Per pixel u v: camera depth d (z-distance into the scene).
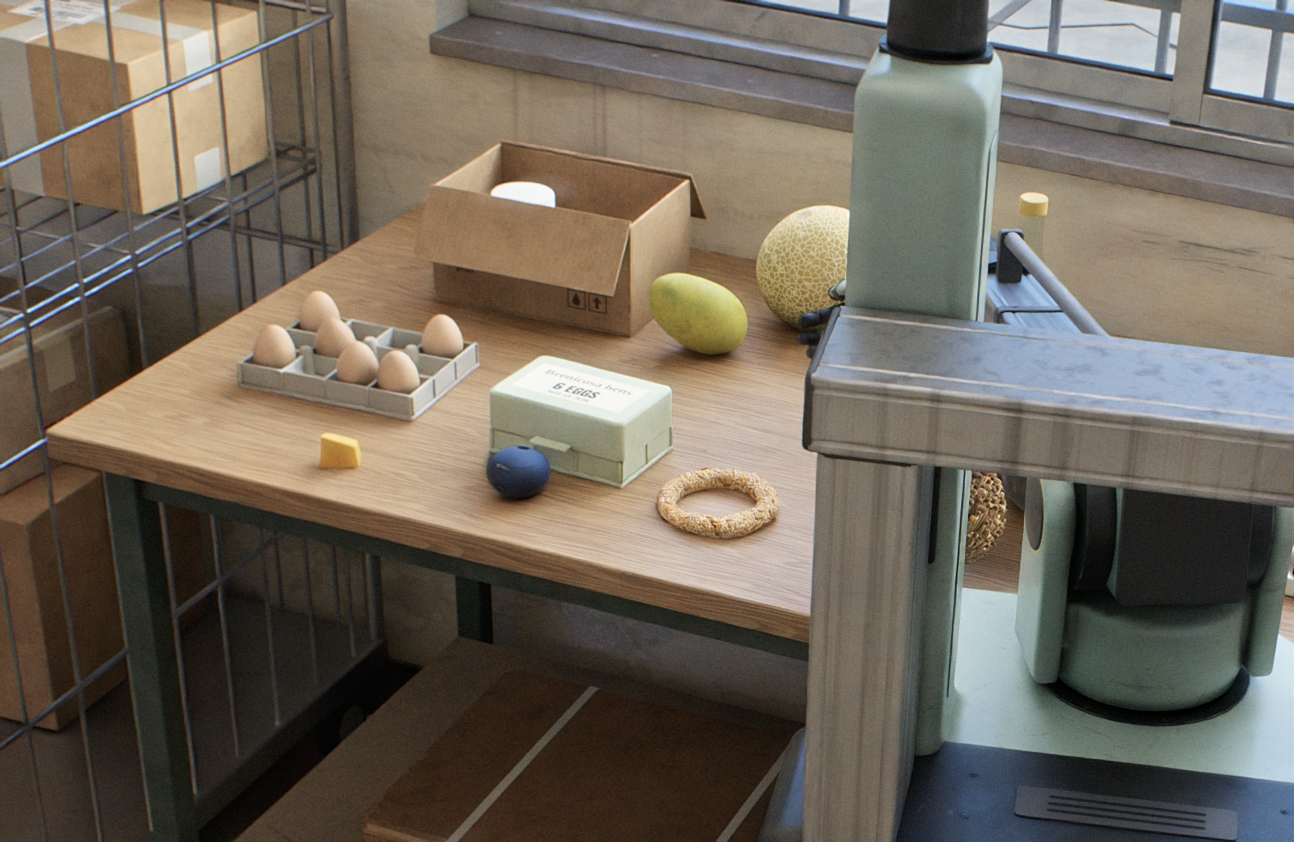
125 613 2.417
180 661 2.789
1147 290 2.709
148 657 2.437
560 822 2.701
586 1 2.869
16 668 2.493
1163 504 1.613
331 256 3.020
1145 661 1.674
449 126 2.877
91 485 2.916
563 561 2.178
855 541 1.405
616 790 2.765
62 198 2.654
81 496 2.901
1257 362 1.422
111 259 3.127
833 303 2.581
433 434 2.359
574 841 2.673
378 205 2.962
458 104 2.858
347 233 2.920
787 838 1.522
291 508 2.245
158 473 2.274
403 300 2.630
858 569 1.414
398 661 3.308
